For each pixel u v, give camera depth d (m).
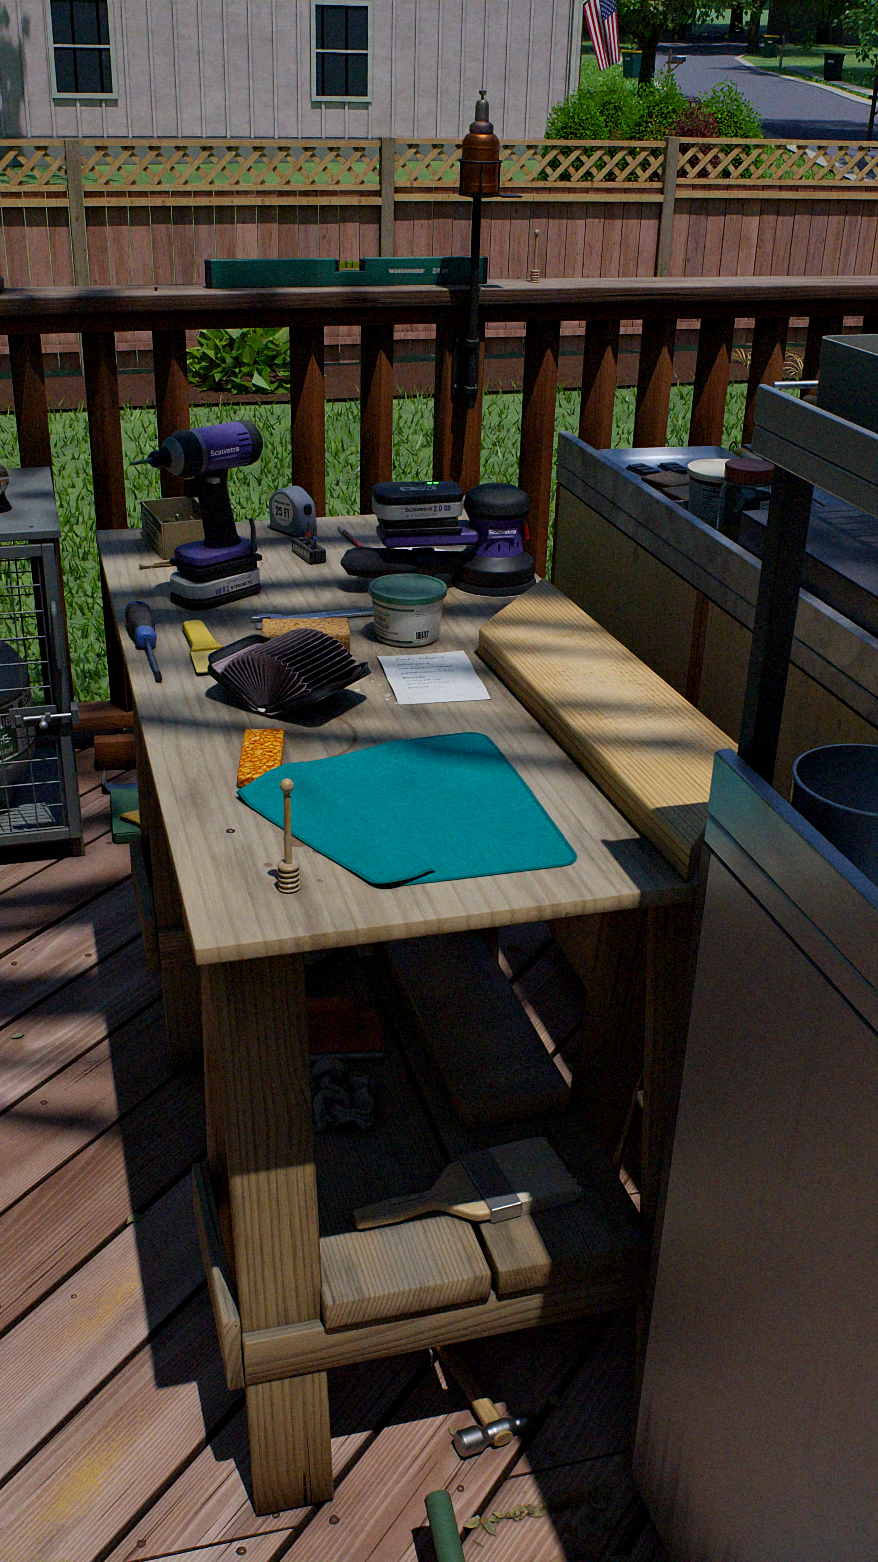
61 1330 1.853
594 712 1.603
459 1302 1.585
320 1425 1.605
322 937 1.265
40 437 3.042
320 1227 1.633
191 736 1.612
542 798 1.500
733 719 1.817
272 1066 1.463
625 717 1.593
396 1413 1.754
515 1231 1.635
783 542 1.135
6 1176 2.103
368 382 3.207
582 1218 1.655
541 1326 1.880
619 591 2.130
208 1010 1.585
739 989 1.237
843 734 1.568
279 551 2.205
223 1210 1.792
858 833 1.129
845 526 1.733
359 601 2.015
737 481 1.868
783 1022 1.166
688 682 1.933
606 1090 1.851
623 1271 1.641
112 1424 1.728
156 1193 2.082
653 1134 1.613
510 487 2.034
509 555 2.043
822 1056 1.109
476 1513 1.642
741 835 1.205
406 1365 1.818
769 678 1.188
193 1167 1.746
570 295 3.174
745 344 11.267
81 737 3.431
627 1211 1.667
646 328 3.338
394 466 8.087
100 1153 2.152
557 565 2.369
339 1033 1.926
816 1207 1.142
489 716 1.680
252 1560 1.575
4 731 2.882
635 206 10.550
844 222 11.034
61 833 2.882
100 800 3.150
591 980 1.739
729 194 10.657
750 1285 1.274
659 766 1.486
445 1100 1.836
